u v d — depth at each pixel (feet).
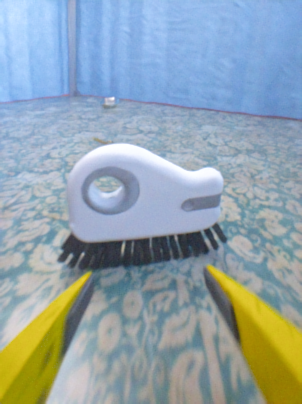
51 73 4.427
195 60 3.264
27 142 1.675
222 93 3.115
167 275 0.575
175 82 3.576
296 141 1.768
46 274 0.572
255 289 0.540
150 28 3.641
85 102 3.837
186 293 0.526
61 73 4.717
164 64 3.691
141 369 0.405
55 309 0.206
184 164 1.354
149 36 3.673
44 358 0.175
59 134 1.924
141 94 3.916
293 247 0.672
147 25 3.644
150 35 3.666
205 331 0.455
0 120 2.369
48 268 0.589
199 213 0.594
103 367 0.408
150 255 0.611
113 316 0.476
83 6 4.474
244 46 2.861
